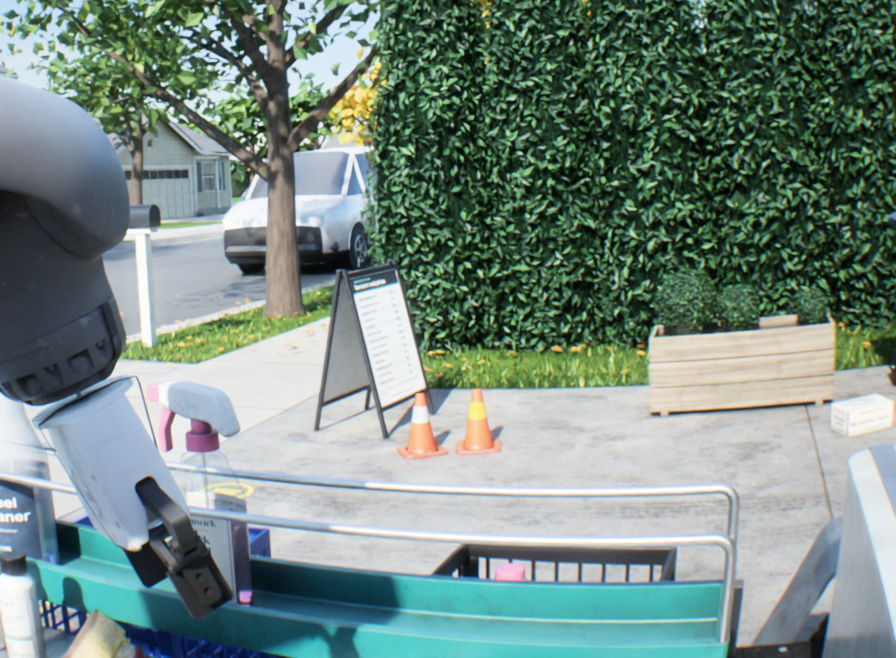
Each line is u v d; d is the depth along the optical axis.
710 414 4.276
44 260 0.559
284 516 3.543
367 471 4.093
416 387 5.013
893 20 5.569
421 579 0.807
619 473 3.626
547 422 4.619
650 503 3.202
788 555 2.437
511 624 0.751
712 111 6.116
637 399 4.823
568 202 6.519
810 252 5.646
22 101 0.534
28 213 0.547
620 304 6.313
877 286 5.402
